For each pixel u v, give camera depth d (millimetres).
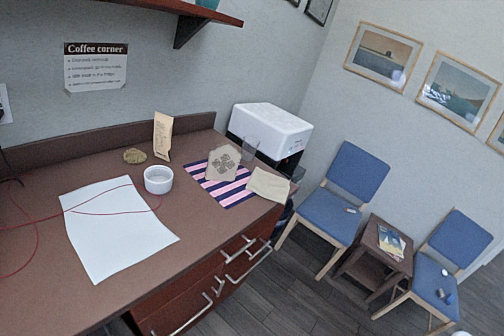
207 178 694
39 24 311
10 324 172
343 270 1399
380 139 1455
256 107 1108
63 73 426
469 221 1074
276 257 1558
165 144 668
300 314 1187
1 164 356
